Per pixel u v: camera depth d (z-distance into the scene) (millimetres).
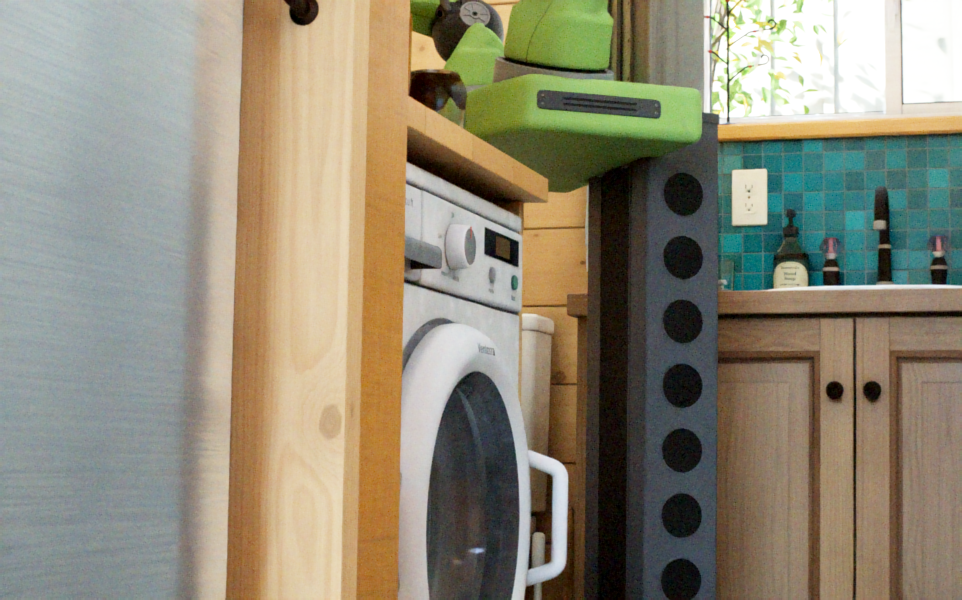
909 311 2862
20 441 1036
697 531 2468
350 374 1422
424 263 1736
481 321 2038
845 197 3375
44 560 1059
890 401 2873
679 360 2483
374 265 1521
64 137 1089
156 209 1206
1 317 1018
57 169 1081
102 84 1136
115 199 1151
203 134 1280
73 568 1092
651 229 2487
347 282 1420
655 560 2444
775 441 2927
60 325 1082
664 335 2479
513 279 2145
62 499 1081
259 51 1466
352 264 1430
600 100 2318
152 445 1196
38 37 1060
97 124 1129
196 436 1263
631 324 2523
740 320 2965
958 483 2824
